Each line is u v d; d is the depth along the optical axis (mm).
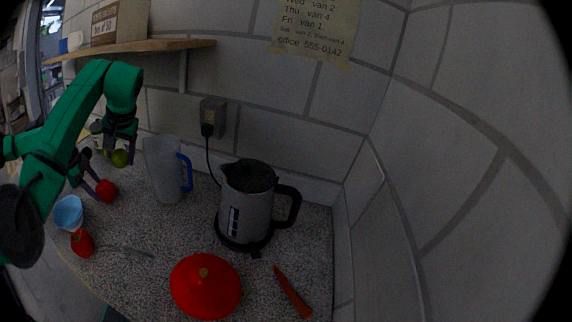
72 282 534
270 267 450
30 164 71
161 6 404
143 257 367
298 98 520
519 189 68
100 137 582
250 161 455
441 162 212
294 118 553
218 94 550
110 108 244
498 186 100
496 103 110
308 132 569
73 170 305
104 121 265
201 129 535
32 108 953
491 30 90
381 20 362
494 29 84
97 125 565
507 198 83
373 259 314
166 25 441
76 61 524
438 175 213
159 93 575
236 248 456
